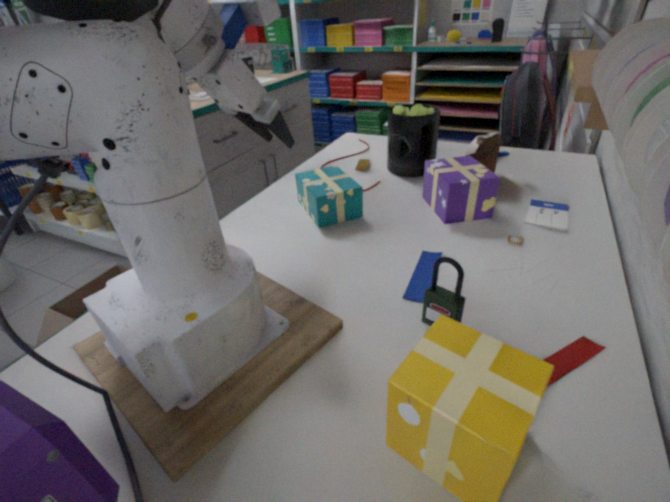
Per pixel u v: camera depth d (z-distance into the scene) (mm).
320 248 538
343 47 2822
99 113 224
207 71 376
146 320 302
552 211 582
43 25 220
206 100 1462
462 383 242
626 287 434
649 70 220
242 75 390
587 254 491
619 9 839
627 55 288
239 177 1660
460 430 221
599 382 332
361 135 978
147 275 298
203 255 304
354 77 2978
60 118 223
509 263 484
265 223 609
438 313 379
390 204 641
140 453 301
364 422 313
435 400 233
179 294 308
